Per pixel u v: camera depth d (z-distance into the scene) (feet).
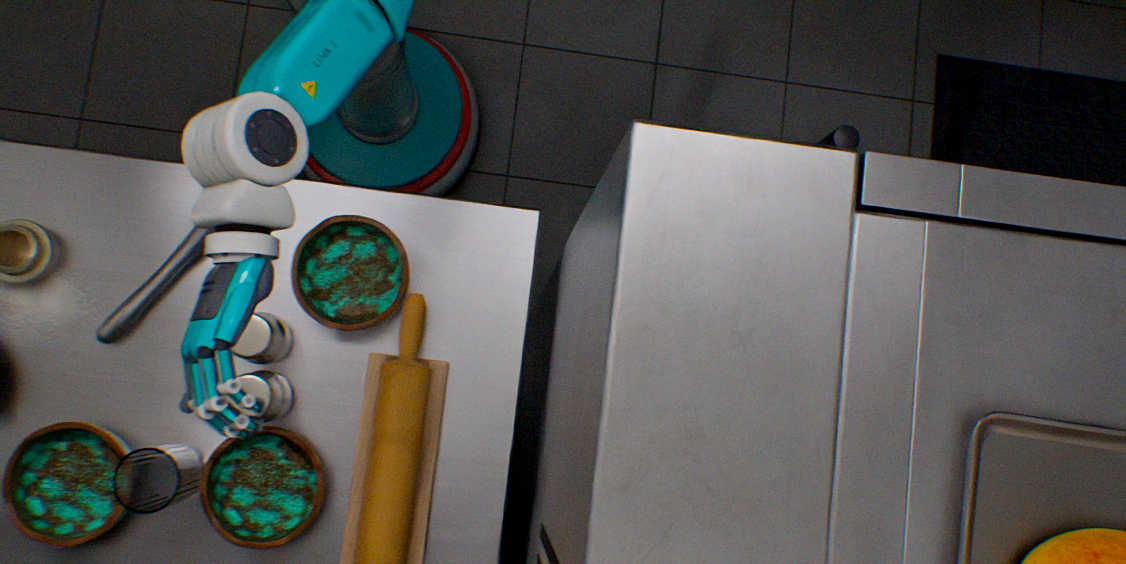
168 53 6.473
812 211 1.916
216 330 1.777
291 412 3.425
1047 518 1.884
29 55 6.381
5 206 3.410
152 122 6.410
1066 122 7.031
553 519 2.550
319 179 6.180
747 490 1.839
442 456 3.460
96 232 3.430
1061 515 1.888
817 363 1.881
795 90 6.884
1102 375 1.936
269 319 3.239
